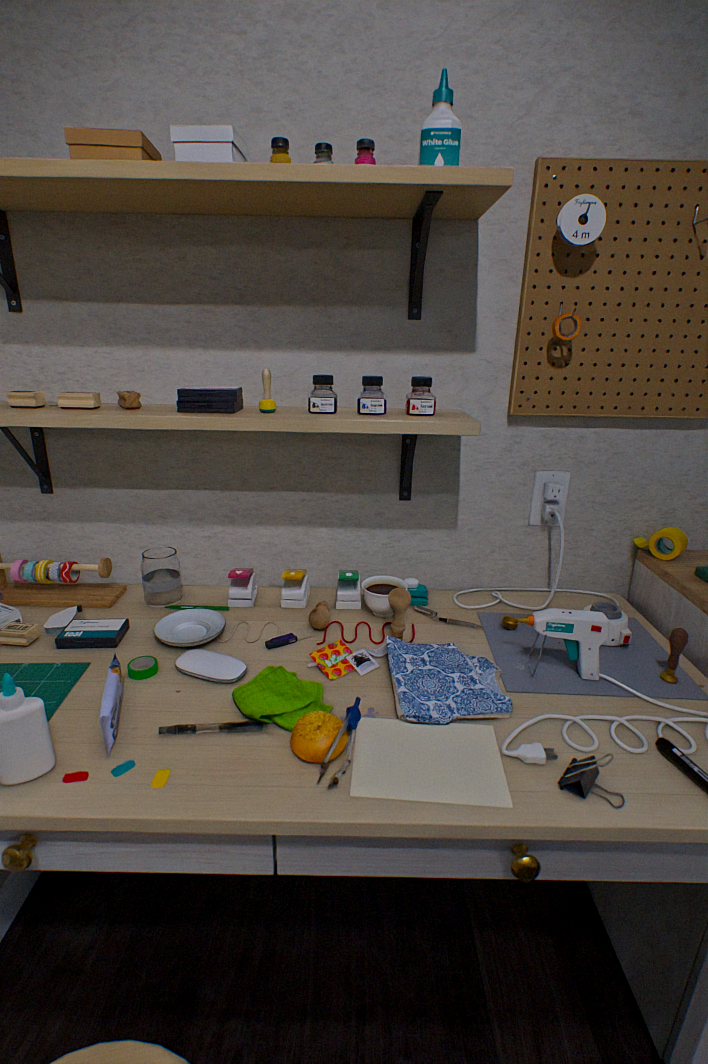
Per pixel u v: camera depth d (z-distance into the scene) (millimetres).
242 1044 1006
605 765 603
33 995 1074
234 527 1110
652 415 1009
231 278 956
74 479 1079
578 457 1058
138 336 989
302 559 1133
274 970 1124
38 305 973
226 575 1146
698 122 876
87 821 587
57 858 651
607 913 1202
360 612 1035
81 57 853
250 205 848
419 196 776
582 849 641
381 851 644
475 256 942
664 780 649
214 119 879
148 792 617
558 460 1060
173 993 1081
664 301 944
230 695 788
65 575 1032
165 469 1071
